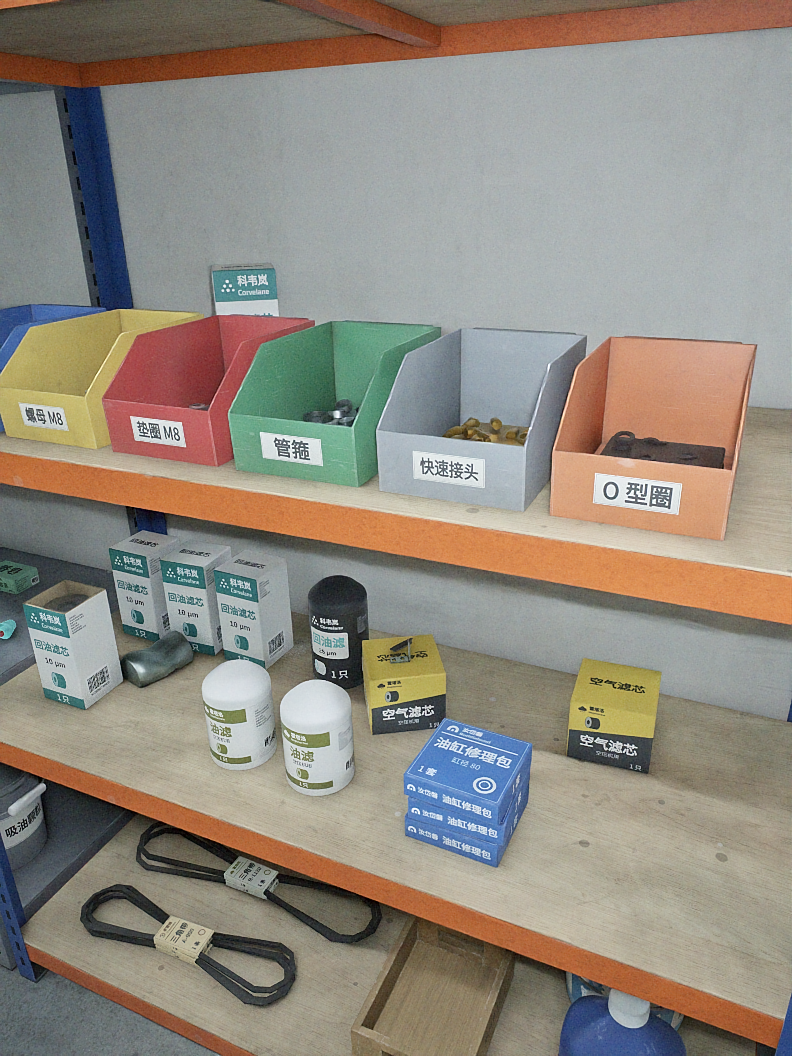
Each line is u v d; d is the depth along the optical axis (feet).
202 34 3.342
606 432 2.873
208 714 3.497
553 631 4.190
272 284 3.531
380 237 3.769
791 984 2.572
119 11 2.867
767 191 3.053
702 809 3.287
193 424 2.723
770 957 2.662
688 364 2.669
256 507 2.570
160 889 4.827
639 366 2.738
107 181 4.267
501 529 2.236
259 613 4.138
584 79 3.168
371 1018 3.916
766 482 2.519
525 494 2.318
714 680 3.913
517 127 3.337
